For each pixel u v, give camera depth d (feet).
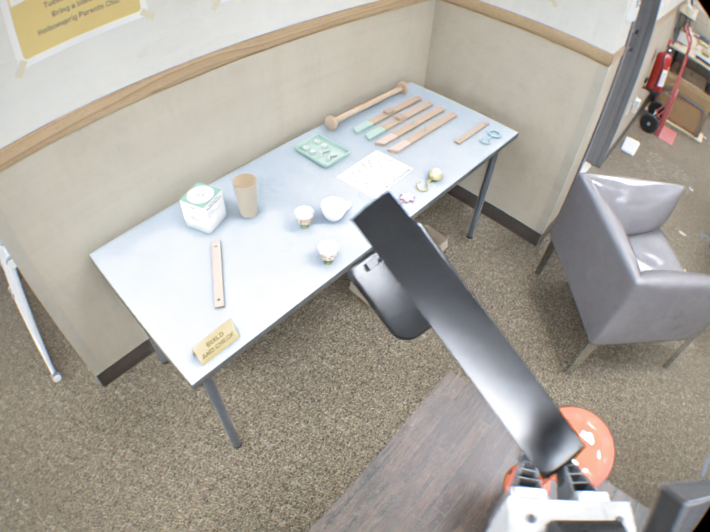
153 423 6.110
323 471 5.788
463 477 3.027
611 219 5.788
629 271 5.188
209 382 4.486
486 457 3.126
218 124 5.542
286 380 6.689
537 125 7.333
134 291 4.660
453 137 6.828
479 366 1.020
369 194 5.819
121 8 3.767
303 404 6.440
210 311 4.530
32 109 3.657
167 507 5.324
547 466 0.931
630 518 0.733
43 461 5.525
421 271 1.102
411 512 2.862
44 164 4.060
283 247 5.153
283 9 5.226
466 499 2.918
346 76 6.823
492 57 7.226
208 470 5.714
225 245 5.149
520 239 8.858
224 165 6.008
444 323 1.062
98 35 3.761
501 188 8.640
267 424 6.211
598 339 5.925
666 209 6.556
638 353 7.059
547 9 6.032
